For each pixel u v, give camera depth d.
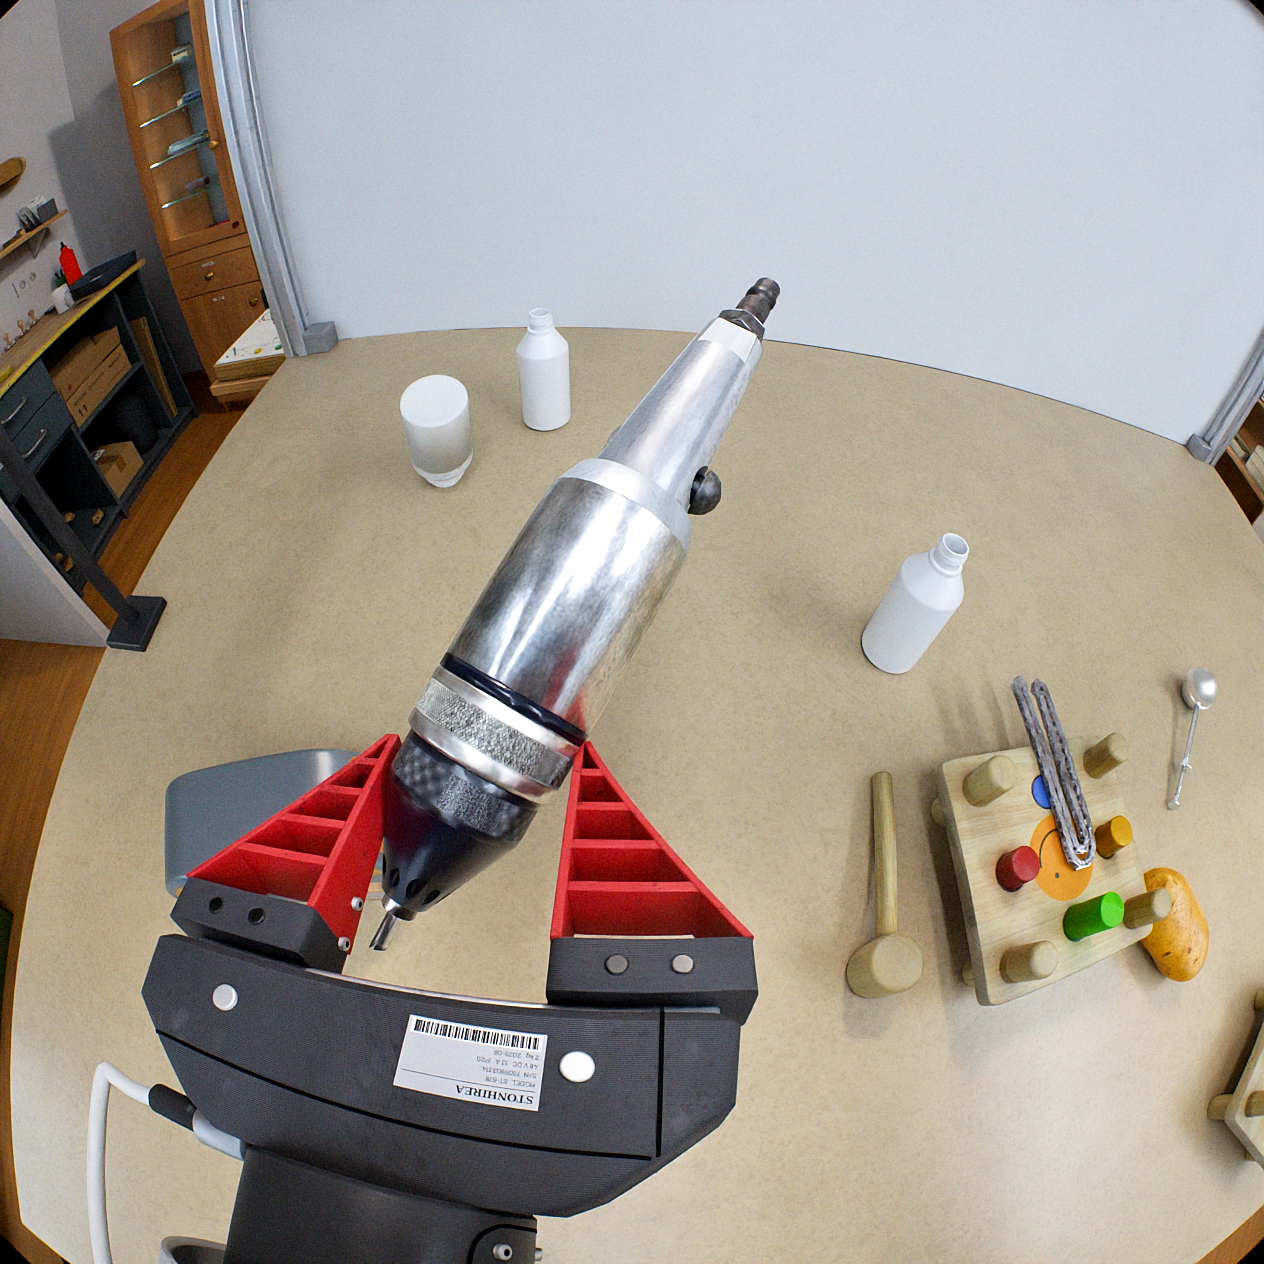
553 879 0.365
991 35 0.335
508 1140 0.065
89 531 1.647
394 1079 0.072
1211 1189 0.144
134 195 1.446
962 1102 0.268
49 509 0.314
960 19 0.330
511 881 0.363
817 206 0.586
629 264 0.676
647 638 0.474
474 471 0.579
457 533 0.531
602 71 0.456
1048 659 0.475
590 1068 0.076
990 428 0.684
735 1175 0.251
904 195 0.552
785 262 0.658
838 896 0.361
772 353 0.738
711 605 0.494
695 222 0.622
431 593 0.491
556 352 0.542
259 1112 0.061
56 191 1.120
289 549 0.516
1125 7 0.215
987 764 0.330
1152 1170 0.187
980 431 0.677
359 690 0.436
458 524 0.537
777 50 0.419
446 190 0.579
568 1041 0.081
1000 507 0.591
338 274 0.664
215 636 0.457
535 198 0.597
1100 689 0.457
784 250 0.644
